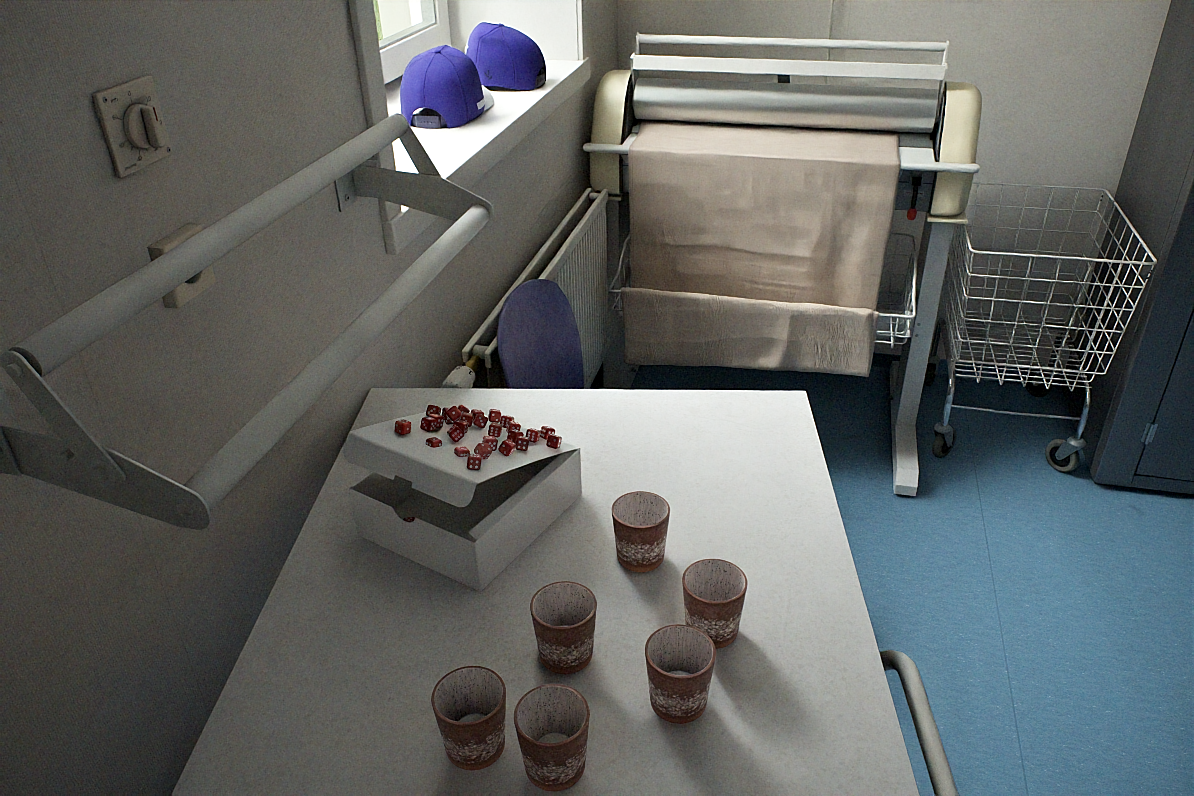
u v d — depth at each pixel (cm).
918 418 294.9
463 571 108.6
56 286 85.6
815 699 94.5
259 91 112.3
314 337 131.2
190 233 100.2
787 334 243.4
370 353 148.5
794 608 105.5
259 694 96.4
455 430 112.2
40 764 90.3
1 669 84.5
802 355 246.1
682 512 120.7
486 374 186.9
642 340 254.9
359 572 112.1
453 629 103.8
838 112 239.8
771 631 102.6
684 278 259.4
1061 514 252.9
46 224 83.7
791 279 251.6
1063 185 276.4
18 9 78.4
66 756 93.6
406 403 145.0
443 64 190.4
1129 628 216.9
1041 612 221.8
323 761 89.3
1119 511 253.5
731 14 274.4
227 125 107.1
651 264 259.5
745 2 271.7
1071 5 252.1
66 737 93.3
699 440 134.7
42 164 82.6
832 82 277.3
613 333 285.5
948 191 233.3
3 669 84.7
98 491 77.5
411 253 159.2
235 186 109.8
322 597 108.5
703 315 247.0
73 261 87.2
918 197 238.4
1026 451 278.4
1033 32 257.6
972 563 236.9
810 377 318.0
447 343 179.6
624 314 253.4
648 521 113.7
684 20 278.5
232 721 93.6
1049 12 254.2
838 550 113.8
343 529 119.1
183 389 104.8
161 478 74.7
